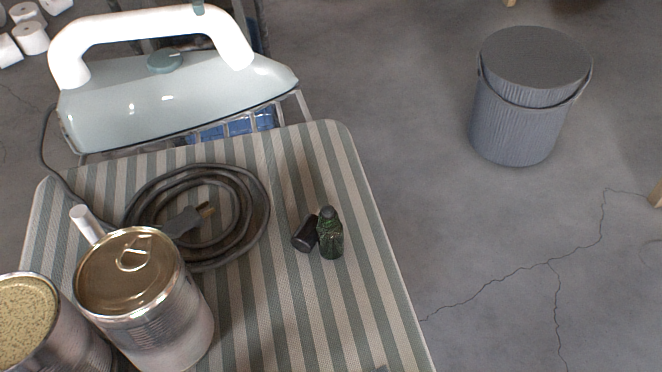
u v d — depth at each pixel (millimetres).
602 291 1378
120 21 528
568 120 1810
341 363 408
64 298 350
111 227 504
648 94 1874
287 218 505
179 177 549
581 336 1301
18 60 2212
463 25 2229
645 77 1936
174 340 374
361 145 1788
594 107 1845
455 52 2106
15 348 319
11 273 352
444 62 2067
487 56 1520
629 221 1519
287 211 511
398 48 2147
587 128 1779
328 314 436
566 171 1658
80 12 2488
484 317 1349
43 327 326
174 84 575
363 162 1735
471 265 1453
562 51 1517
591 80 1943
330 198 519
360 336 422
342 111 1910
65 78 554
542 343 1295
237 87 604
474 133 1705
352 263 467
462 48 2121
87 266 355
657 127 1763
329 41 2208
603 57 2029
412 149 1762
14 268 1536
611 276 1405
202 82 585
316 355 413
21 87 2121
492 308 1364
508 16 2254
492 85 1506
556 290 1387
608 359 1259
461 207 1588
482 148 1696
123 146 598
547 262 1444
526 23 2211
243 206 518
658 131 1750
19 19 2322
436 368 1269
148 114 578
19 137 1919
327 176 538
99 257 360
